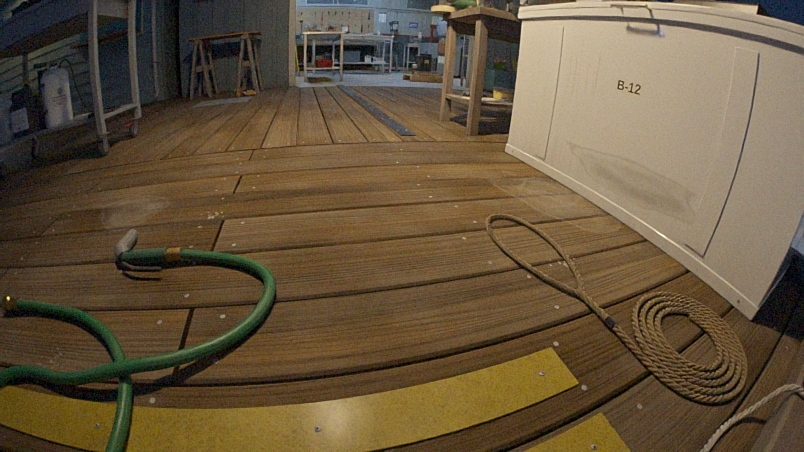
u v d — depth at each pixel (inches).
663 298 18.45
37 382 8.98
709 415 9.94
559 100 37.75
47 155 50.47
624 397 12.38
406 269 22.12
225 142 50.61
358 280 20.79
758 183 14.93
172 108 97.06
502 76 158.06
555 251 24.86
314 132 56.78
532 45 40.60
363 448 10.83
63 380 9.29
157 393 11.43
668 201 24.40
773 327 14.06
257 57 129.04
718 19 14.65
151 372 12.37
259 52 135.32
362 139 52.98
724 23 14.24
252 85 142.32
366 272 21.59
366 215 28.90
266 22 129.87
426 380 14.20
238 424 11.00
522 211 31.34
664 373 13.02
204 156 43.54
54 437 6.99
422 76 191.58
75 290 16.03
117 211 27.01
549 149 41.17
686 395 11.36
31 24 26.77
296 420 11.67
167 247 20.33
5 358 8.93
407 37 348.34
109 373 10.31
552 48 36.71
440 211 30.34
